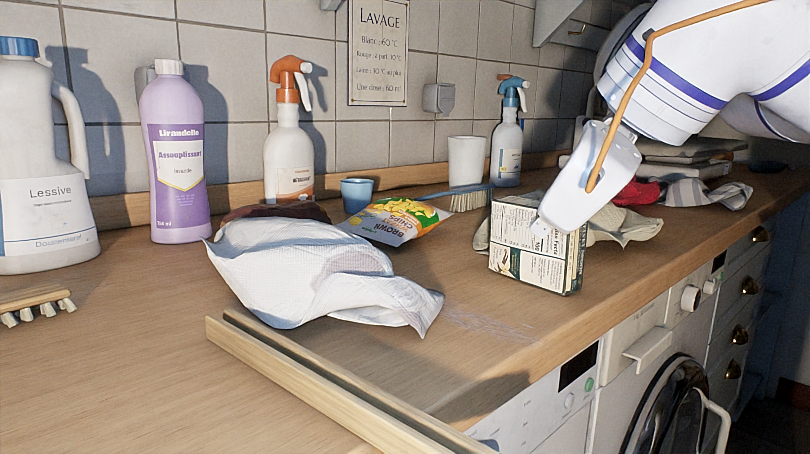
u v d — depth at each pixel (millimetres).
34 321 448
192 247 676
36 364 378
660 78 413
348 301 432
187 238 690
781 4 364
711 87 406
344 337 435
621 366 731
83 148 600
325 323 460
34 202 554
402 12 1087
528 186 1250
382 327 456
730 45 385
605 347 687
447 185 1230
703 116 426
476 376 380
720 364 1319
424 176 1214
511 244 581
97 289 524
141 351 401
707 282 990
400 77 1118
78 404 331
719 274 1077
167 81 647
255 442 300
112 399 338
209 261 621
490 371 389
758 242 1381
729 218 952
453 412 359
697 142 1356
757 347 1992
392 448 286
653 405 840
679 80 407
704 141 1405
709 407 1061
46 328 435
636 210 1000
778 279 1910
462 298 528
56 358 387
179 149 663
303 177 798
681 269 709
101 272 573
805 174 1648
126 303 491
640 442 813
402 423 285
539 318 485
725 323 1263
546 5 1414
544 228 523
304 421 321
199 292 524
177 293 519
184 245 684
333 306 431
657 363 882
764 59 384
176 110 649
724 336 1286
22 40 529
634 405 831
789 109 405
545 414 573
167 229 680
